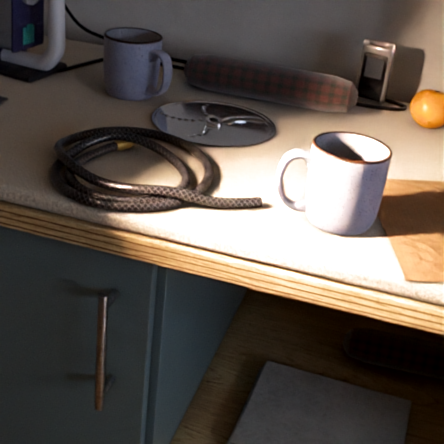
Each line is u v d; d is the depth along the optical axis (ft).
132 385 3.250
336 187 2.743
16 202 2.932
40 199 2.893
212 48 4.669
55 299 3.178
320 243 2.777
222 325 4.506
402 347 4.407
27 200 2.910
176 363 3.554
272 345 4.597
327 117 3.984
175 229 2.782
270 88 3.978
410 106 4.007
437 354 4.377
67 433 3.481
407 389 4.352
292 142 3.621
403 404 4.139
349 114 4.064
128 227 2.830
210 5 4.564
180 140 3.402
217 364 4.384
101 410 3.172
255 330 4.714
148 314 3.073
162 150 3.237
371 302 2.659
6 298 3.253
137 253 2.849
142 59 3.787
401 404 4.138
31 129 3.436
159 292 3.096
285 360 4.481
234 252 2.747
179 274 3.245
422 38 4.298
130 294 3.058
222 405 4.081
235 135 3.593
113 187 2.892
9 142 3.285
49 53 3.998
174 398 3.676
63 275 3.115
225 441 3.844
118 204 2.808
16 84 3.947
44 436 3.532
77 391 3.355
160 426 3.516
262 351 4.535
